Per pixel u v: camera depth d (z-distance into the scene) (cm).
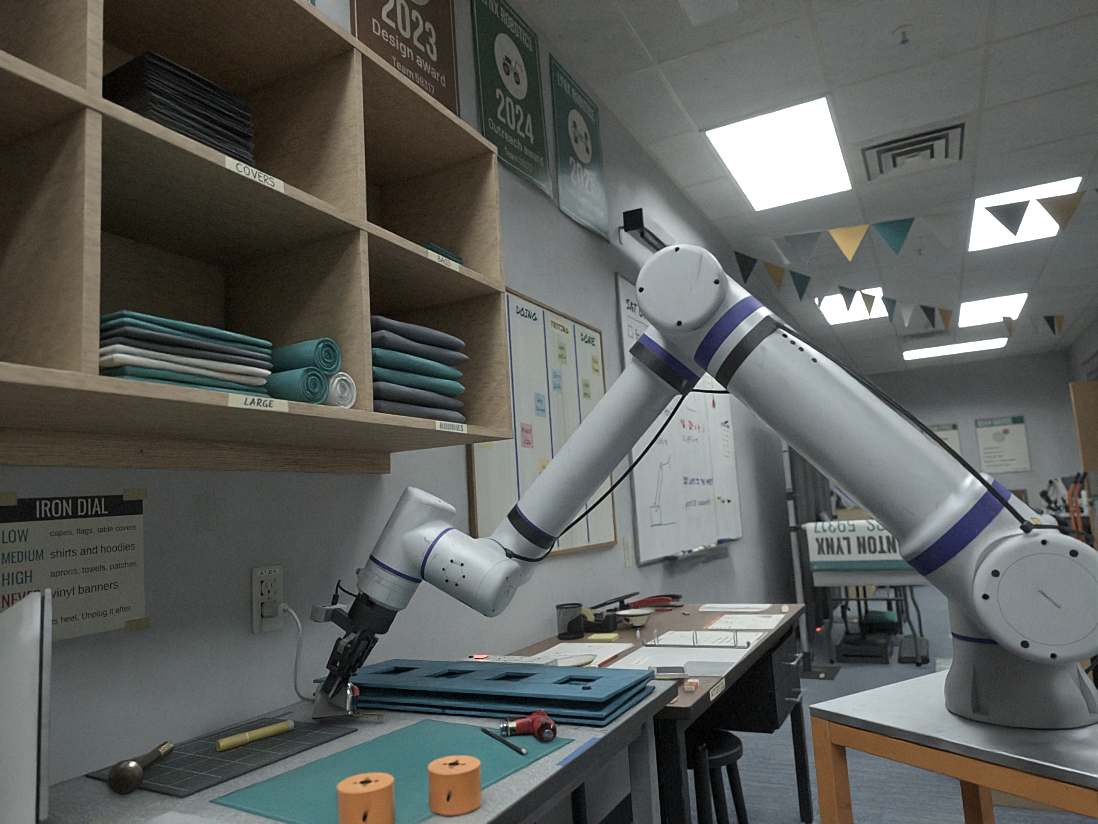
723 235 508.5
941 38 301.2
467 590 120.9
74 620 107.4
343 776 97.7
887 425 101.1
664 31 285.5
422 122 151.9
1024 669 105.3
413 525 126.1
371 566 126.5
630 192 350.5
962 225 519.4
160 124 94.5
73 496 109.2
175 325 92.0
